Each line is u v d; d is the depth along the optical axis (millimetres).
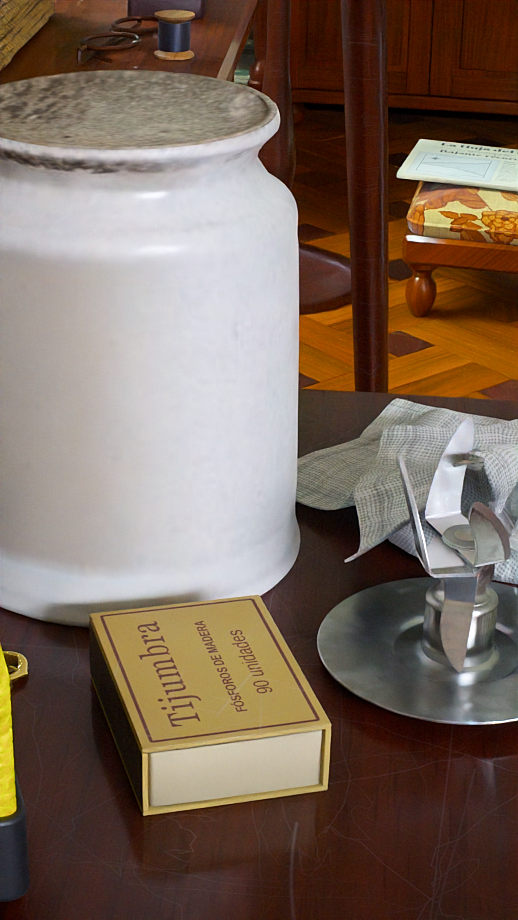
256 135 476
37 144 461
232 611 479
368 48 1730
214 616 476
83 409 480
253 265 481
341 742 460
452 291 2877
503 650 493
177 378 480
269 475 513
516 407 651
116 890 404
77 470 488
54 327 472
